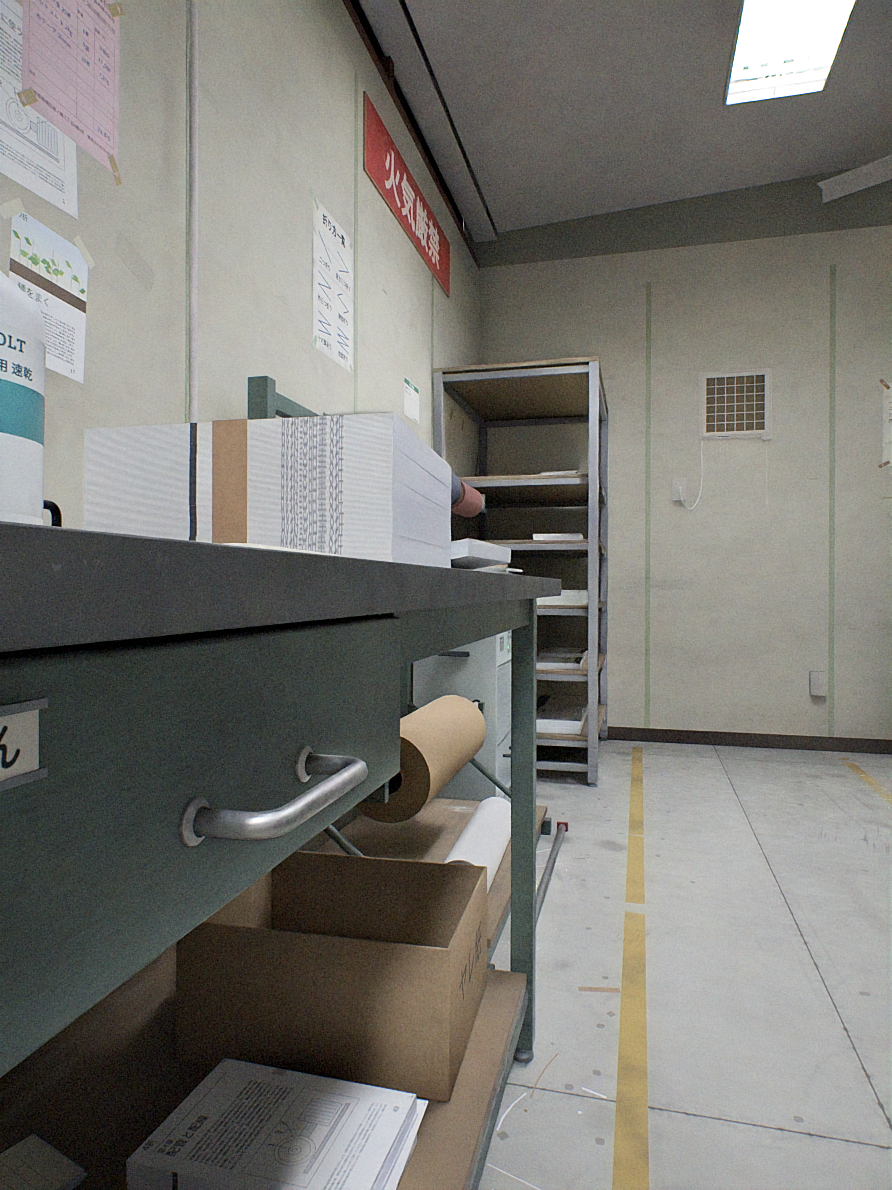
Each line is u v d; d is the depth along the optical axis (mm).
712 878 2137
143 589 216
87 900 250
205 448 581
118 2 1302
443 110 3081
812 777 3280
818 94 3184
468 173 3548
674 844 2419
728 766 3478
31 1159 856
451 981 984
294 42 1964
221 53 1623
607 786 3122
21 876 223
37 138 1128
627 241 4050
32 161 1119
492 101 3102
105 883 258
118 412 1307
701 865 2237
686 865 2236
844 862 2264
